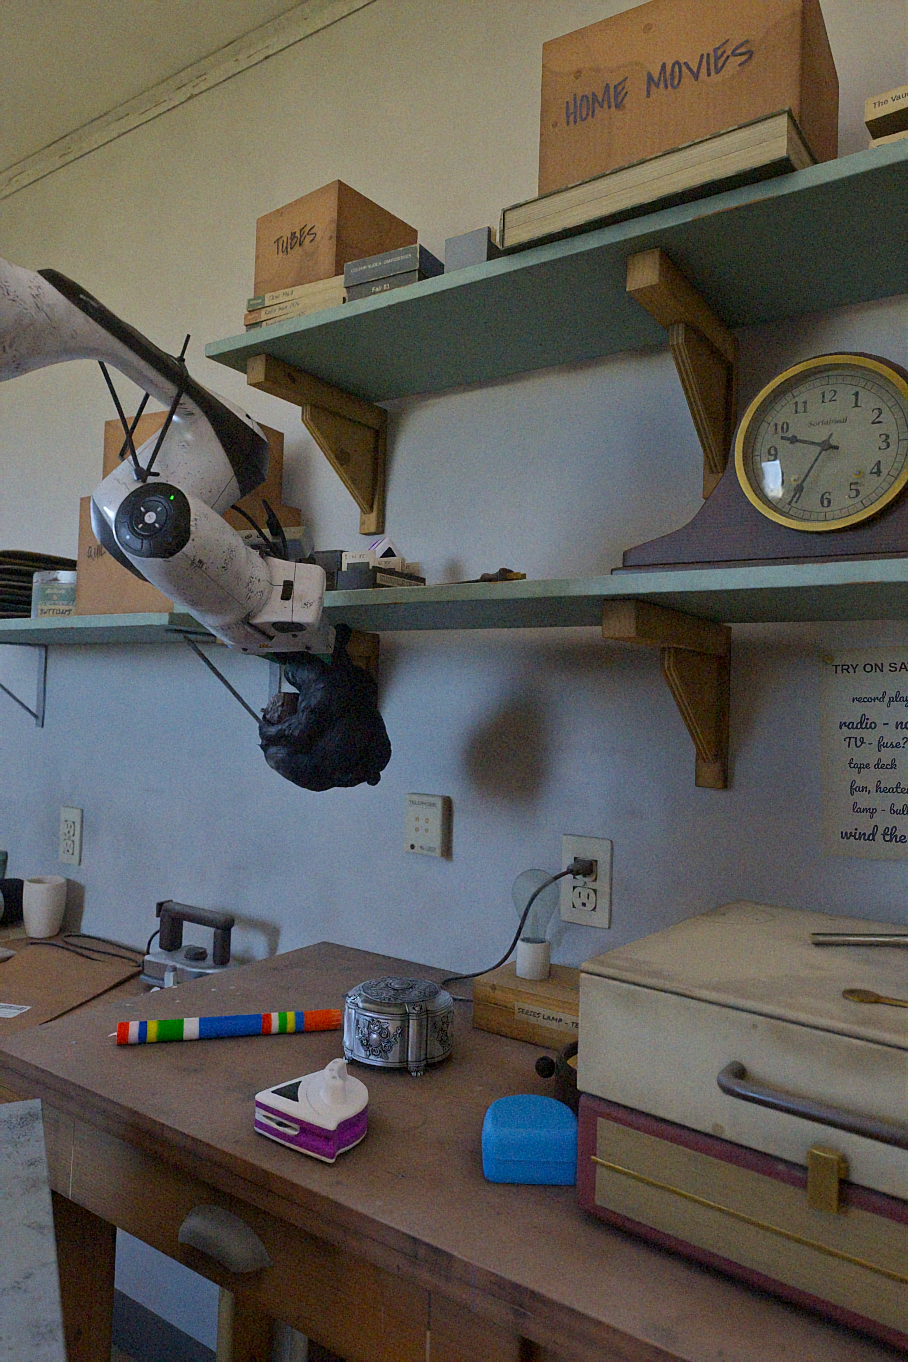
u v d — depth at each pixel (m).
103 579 1.422
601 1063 0.676
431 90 1.419
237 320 1.653
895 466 0.813
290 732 1.035
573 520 1.248
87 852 1.845
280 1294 0.767
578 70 0.953
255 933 1.563
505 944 1.281
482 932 1.304
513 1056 1.007
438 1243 0.654
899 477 0.795
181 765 1.691
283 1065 0.961
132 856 1.762
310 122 1.568
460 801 1.334
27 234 2.069
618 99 0.927
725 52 0.871
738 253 0.914
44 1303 0.533
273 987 1.218
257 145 1.642
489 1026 1.077
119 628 1.379
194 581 0.786
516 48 1.332
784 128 0.790
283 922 1.527
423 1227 0.673
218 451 0.829
